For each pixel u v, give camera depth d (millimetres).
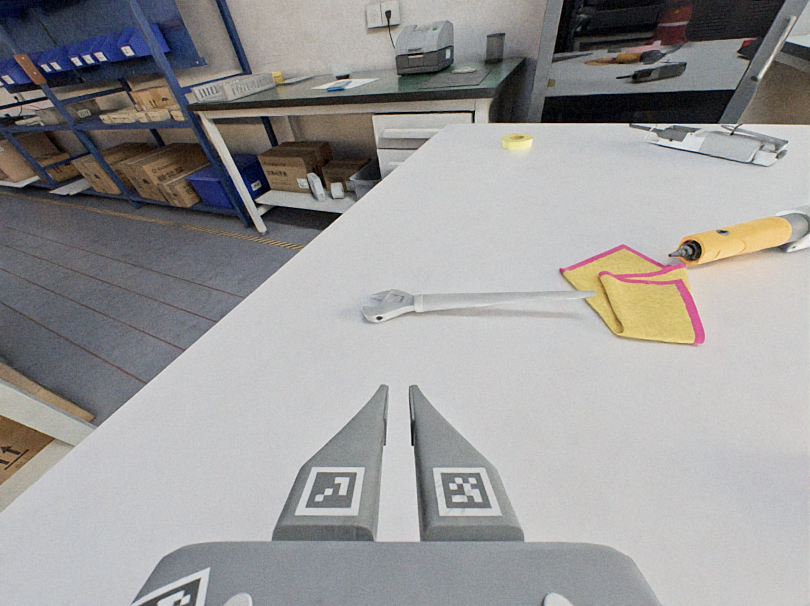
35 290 1905
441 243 499
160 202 2483
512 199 582
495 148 797
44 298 1823
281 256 1853
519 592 59
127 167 2345
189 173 2340
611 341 324
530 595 59
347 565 64
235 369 356
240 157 2329
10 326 1655
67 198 3235
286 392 325
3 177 3650
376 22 1501
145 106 1983
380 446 110
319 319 401
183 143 2607
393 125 1186
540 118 1051
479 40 1415
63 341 1508
